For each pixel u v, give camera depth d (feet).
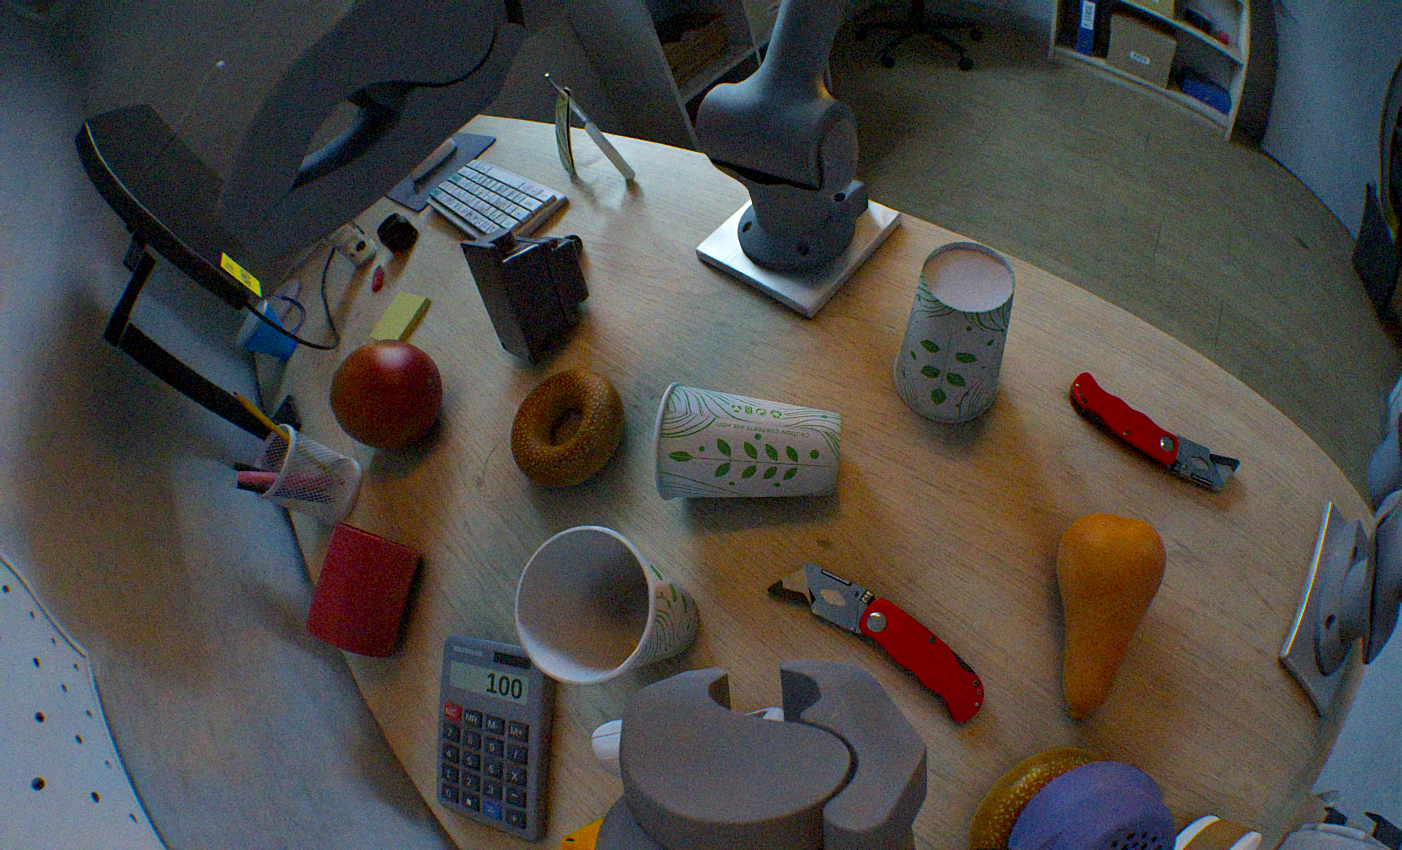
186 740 0.490
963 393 0.974
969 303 0.805
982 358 0.879
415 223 2.266
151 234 0.634
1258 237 3.191
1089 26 4.279
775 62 0.979
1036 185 4.223
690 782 0.260
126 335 0.986
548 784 0.929
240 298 0.947
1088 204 3.960
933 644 0.846
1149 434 0.876
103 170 0.356
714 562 1.079
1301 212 3.033
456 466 1.411
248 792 0.558
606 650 0.913
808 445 0.945
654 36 3.555
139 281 1.125
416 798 1.029
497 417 1.449
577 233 1.751
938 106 5.133
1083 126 4.443
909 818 0.225
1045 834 0.467
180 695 0.581
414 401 1.323
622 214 1.727
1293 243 2.979
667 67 3.842
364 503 1.467
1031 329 1.108
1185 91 3.975
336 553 1.059
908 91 5.406
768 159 1.060
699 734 0.331
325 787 0.799
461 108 0.475
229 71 1.874
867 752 0.272
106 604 0.472
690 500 1.160
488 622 1.153
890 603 0.905
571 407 1.331
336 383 1.300
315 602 1.011
